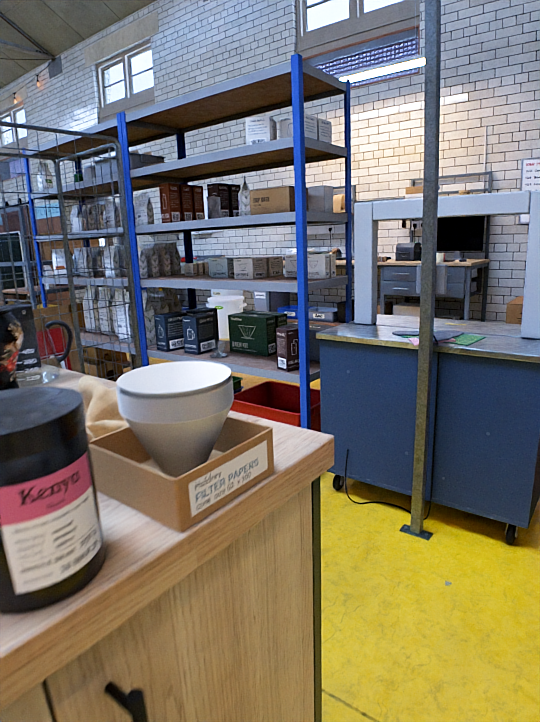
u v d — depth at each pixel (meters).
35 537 0.293
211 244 7.092
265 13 5.697
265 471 0.472
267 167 2.596
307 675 0.639
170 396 0.400
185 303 7.365
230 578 0.473
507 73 4.299
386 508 2.047
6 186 10.619
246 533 0.485
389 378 1.877
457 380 1.710
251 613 0.510
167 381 0.493
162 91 7.032
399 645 1.336
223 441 0.522
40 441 0.287
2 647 0.274
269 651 0.550
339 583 1.606
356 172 5.457
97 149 2.664
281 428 0.598
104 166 2.905
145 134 3.013
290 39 5.576
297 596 0.587
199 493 0.398
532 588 1.520
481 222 4.576
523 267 4.604
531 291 1.706
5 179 10.840
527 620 1.390
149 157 2.841
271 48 5.759
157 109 2.411
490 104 4.452
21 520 0.287
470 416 1.708
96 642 0.348
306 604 0.609
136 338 2.810
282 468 0.493
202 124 2.809
